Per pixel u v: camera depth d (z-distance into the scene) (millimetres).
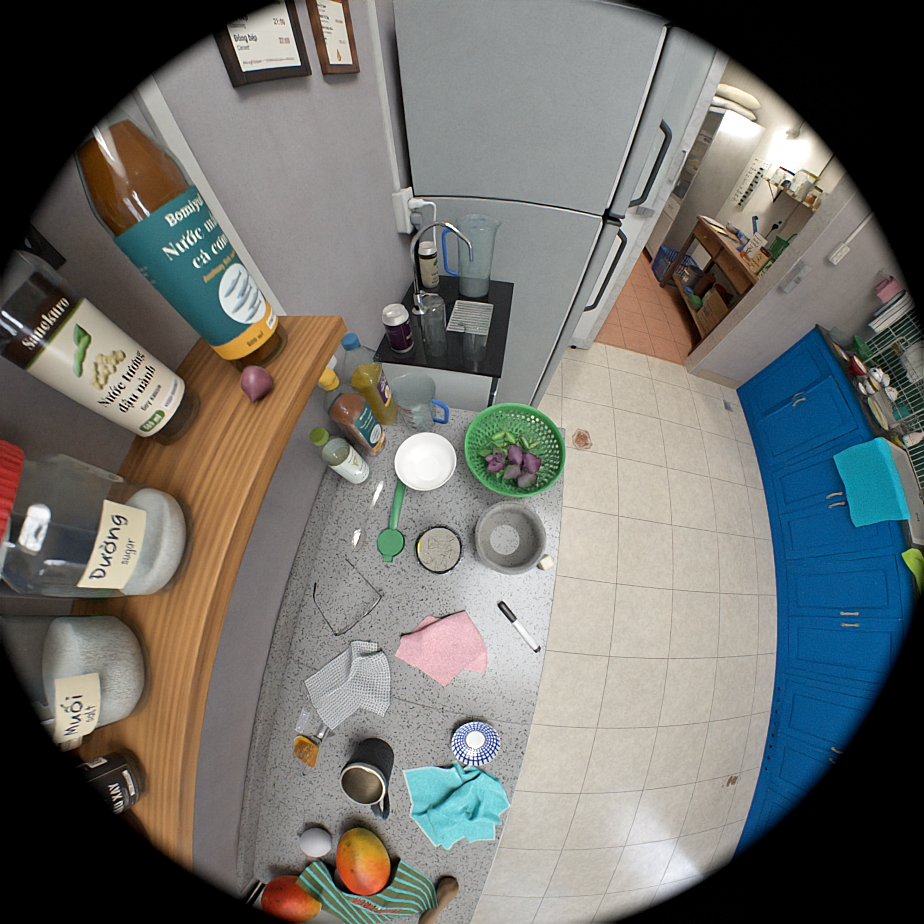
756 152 979
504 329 669
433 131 450
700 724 870
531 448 609
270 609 449
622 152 398
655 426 1602
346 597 540
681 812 655
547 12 174
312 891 206
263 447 176
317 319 231
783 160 780
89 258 103
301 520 533
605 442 1564
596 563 1286
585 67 257
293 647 494
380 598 512
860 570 607
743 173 1198
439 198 619
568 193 532
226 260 131
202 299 132
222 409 193
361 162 404
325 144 300
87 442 143
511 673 470
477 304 719
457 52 276
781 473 1242
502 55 271
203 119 127
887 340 627
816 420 993
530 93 336
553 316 930
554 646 1136
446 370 630
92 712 60
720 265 1409
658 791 745
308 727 421
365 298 607
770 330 1167
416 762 396
